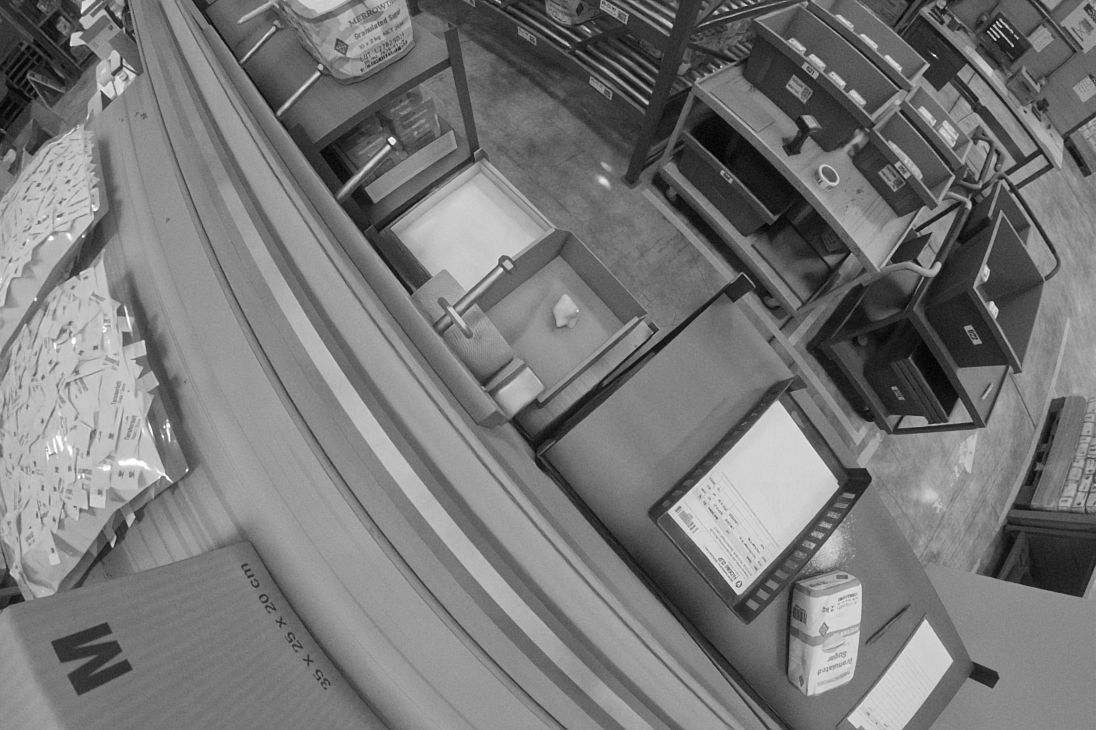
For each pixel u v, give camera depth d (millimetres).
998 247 1084
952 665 535
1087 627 361
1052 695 337
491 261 1137
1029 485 1806
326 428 185
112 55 946
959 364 1167
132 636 124
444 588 171
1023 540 1565
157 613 148
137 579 150
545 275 1129
